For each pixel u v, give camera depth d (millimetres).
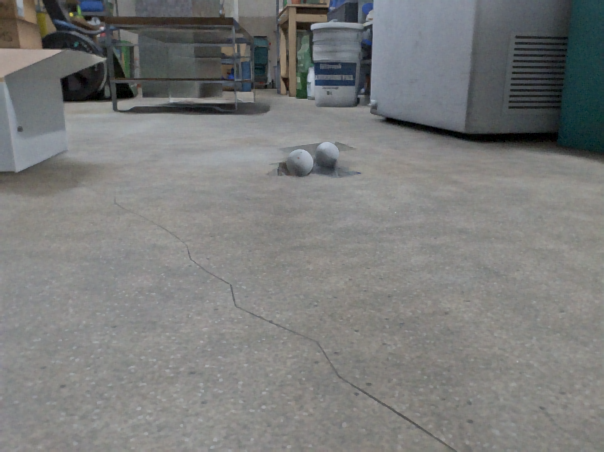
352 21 3460
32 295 360
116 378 260
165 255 444
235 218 566
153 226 533
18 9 2986
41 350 287
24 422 226
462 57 1293
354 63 3117
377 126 1768
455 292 369
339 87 3120
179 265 420
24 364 272
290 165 806
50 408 236
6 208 605
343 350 288
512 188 735
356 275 400
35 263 423
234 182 769
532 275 402
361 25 3082
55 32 3548
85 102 3643
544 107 1303
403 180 791
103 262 426
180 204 629
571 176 833
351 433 220
